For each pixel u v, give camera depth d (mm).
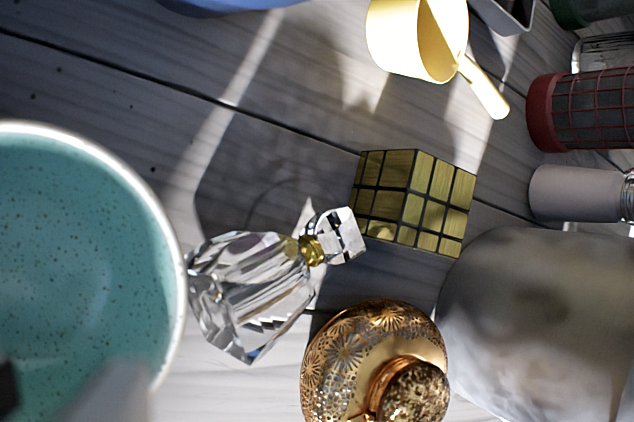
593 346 226
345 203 294
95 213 188
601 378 216
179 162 235
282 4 168
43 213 183
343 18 282
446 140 339
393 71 285
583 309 241
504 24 341
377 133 303
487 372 293
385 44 261
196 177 240
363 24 290
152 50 222
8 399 53
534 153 405
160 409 238
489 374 291
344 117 288
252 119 255
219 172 247
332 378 248
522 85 388
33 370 173
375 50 271
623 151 518
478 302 309
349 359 252
